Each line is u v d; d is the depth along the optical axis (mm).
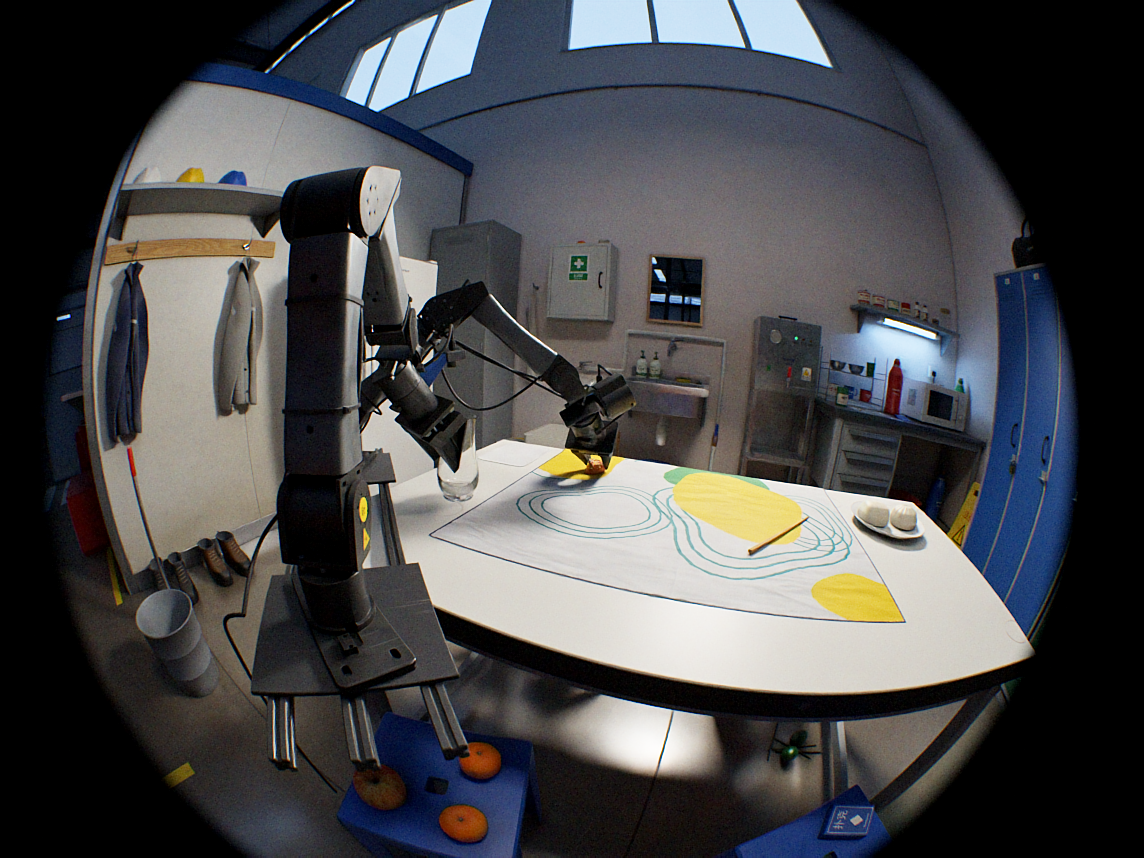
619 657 340
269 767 520
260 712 699
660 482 844
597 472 872
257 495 1685
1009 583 616
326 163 1588
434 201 2591
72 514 665
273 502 1795
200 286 1140
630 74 2151
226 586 1213
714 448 2621
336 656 255
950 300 1639
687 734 874
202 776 326
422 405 572
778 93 1751
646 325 2672
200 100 538
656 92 2141
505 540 562
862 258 1934
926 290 1738
